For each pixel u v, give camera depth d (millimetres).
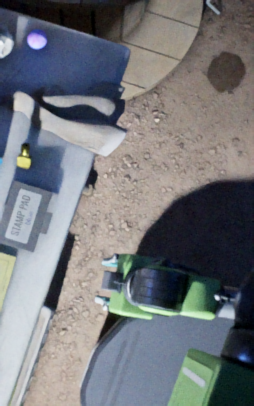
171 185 1956
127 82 1964
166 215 1941
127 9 1786
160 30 1989
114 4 1319
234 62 2022
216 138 1981
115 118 1256
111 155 1966
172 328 1634
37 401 1848
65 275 1907
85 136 1198
